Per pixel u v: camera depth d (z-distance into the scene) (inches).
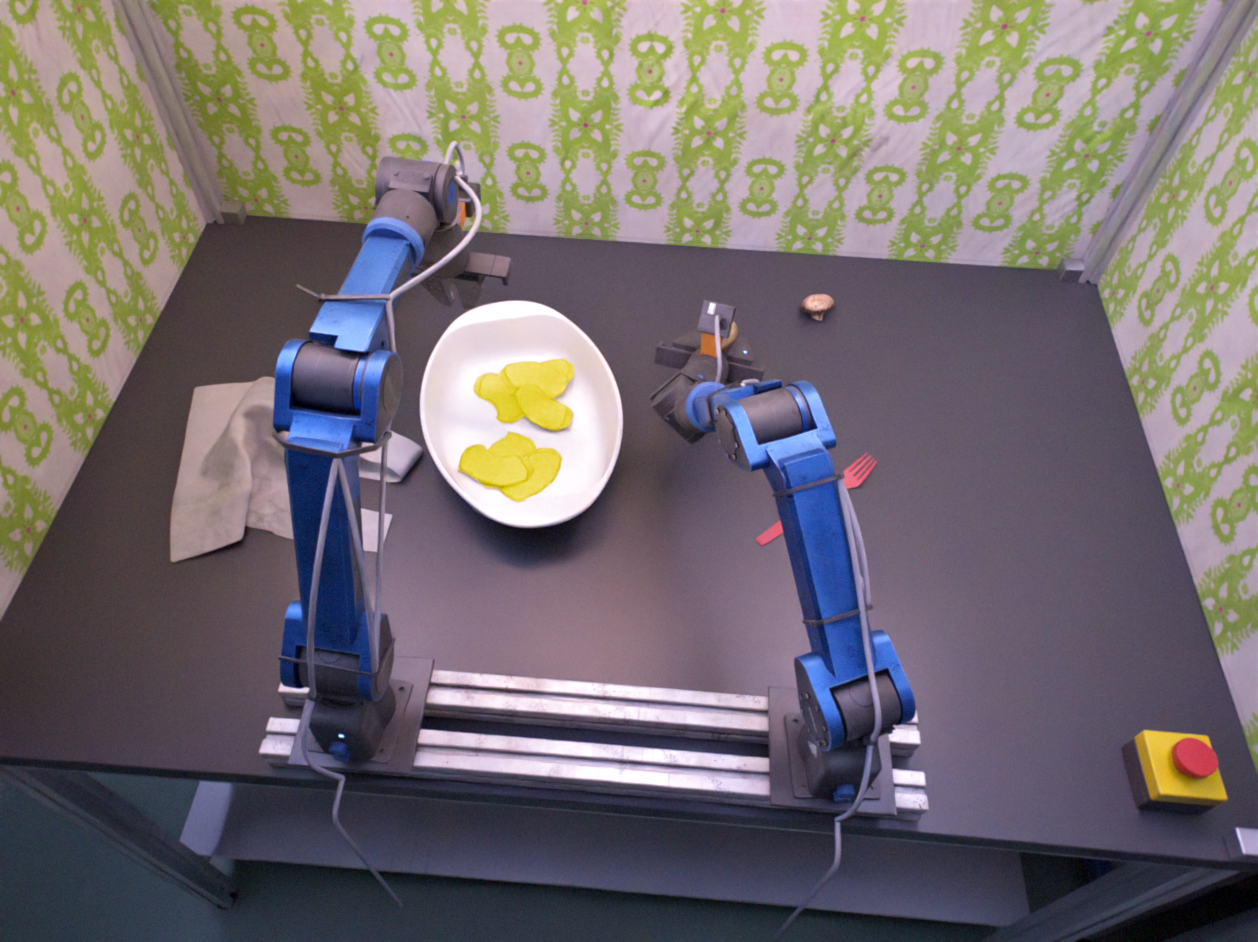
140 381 52.74
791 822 39.49
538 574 46.02
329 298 32.47
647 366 54.27
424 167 36.73
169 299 56.58
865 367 54.59
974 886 62.10
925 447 51.21
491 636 44.01
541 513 44.75
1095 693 43.04
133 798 73.16
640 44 49.80
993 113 51.50
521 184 57.66
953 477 50.05
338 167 57.72
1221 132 47.31
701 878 61.96
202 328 55.24
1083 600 45.86
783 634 44.40
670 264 59.43
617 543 47.16
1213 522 45.40
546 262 59.29
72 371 47.94
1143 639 44.70
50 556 46.05
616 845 63.05
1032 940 57.02
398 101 53.69
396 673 40.90
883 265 59.79
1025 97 50.62
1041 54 48.66
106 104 49.24
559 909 69.09
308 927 68.07
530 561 46.44
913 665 43.63
